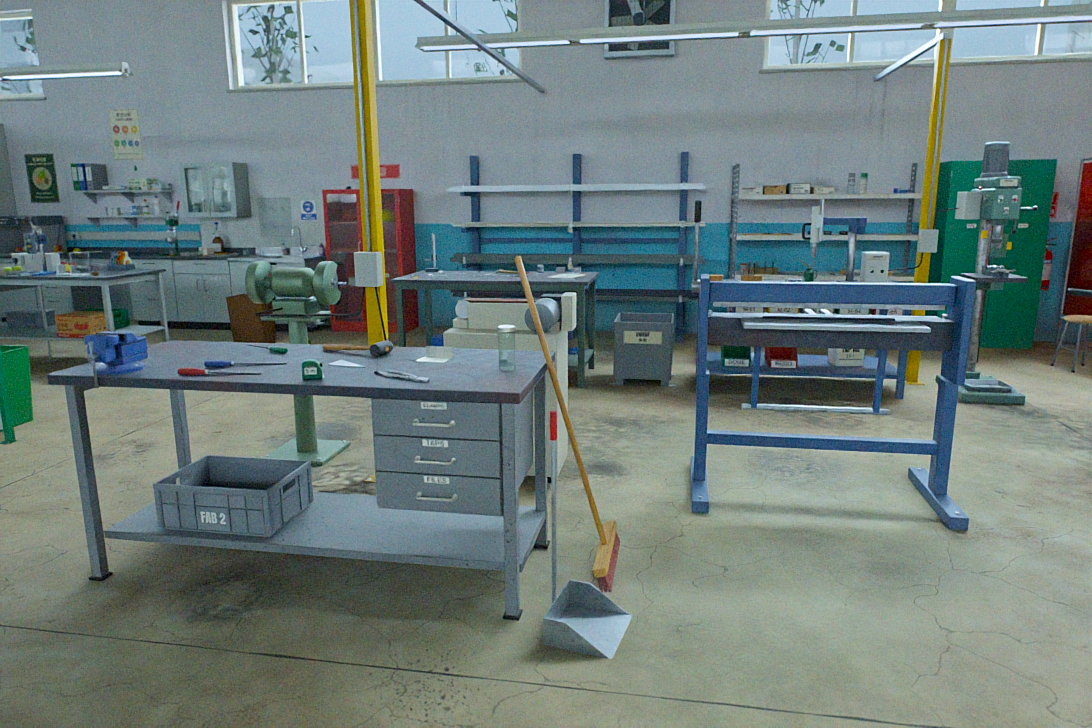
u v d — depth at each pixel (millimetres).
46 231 9195
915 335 3536
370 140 3689
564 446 4171
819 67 7594
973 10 5132
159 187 8957
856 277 7490
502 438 2566
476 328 4004
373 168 3717
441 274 6450
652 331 5920
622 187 7922
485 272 6595
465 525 3081
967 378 5864
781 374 5712
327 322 9148
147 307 8911
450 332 3909
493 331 3927
